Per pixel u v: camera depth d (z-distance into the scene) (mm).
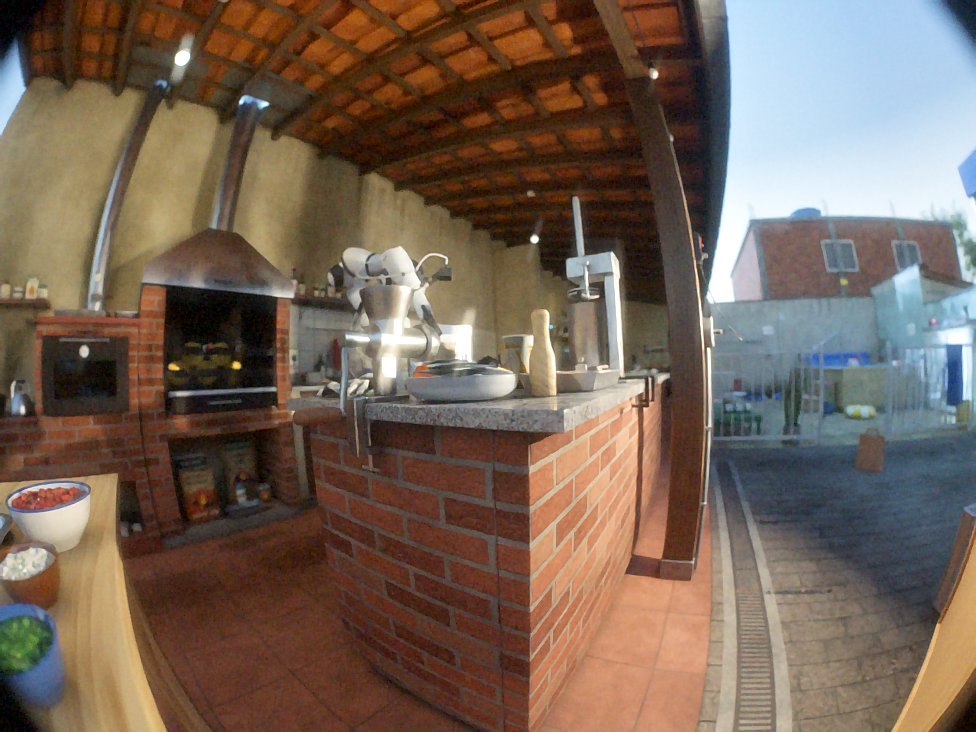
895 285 4408
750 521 1605
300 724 524
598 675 782
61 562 127
